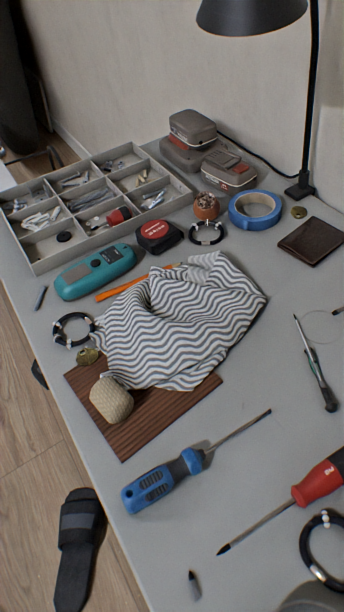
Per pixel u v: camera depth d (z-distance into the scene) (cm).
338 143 83.6
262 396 60.4
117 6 138.2
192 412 59.6
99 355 67.1
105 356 66.9
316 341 66.1
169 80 129.7
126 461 55.6
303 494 48.7
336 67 76.5
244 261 79.9
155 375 62.0
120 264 78.3
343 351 64.5
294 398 59.8
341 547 47.0
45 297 77.6
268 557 46.9
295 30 80.8
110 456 56.2
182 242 85.1
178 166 103.5
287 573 45.8
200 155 101.4
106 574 109.0
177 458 53.4
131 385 60.9
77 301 76.2
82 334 70.9
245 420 58.2
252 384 61.9
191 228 86.3
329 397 58.1
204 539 48.7
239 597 44.7
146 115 154.9
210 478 53.3
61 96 242.8
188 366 62.5
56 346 69.6
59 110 260.3
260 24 46.2
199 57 111.3
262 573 46.0
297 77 85.4
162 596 45.3
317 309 70.5
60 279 76.3
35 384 150.3
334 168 87.3
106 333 69.1
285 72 87.6
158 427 58.0
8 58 226.9
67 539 108.6
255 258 80.2
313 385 61.0
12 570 111.4
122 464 55.4
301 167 89.7
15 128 247.1
